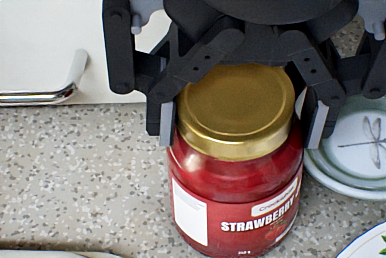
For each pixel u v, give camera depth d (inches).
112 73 18.42
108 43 17.77
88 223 23.10
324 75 18.33
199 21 17.45
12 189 23.70
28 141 24.52
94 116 24.93
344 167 23.46
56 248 22.73
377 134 24.02
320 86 18.89
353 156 23.65
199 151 19.75
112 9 17.10
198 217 21.17
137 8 17.52
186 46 18.55
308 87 20.19
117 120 24.84
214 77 20.27
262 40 17.89
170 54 18.60
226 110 19.74
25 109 25.10
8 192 23.65
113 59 18.11
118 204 23.39
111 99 24.66
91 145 24.41
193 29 17.61
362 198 22.36
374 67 18.50
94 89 24.40
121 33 17.58
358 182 23.14
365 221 22.99
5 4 22.89
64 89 22.57
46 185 23.75
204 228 21.38
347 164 23.52
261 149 19.53
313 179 23.70
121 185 23.70
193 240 22.06
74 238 22.87
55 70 23.93
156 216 23.18
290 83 20.07
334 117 19.98
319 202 23.32
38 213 23.29
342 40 26.25
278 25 17.47
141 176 23.84
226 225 21.03
